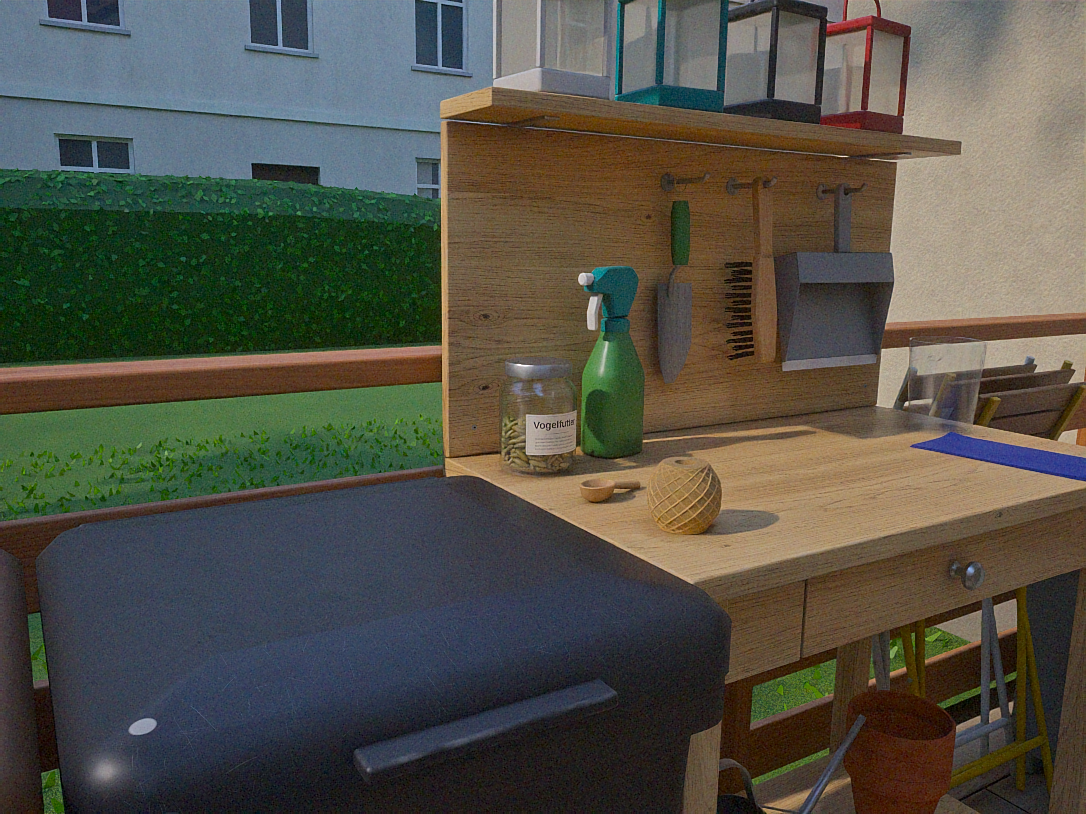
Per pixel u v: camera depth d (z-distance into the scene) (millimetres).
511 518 864
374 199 9533
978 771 1749
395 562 737
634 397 1217
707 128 1186
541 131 1192
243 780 498
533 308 1230
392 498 919
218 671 554
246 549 762
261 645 584
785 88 1268
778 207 1441
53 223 7934
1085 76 2227
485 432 1223
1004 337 1879
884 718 1470
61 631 648
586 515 961
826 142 1324
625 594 694
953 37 2518
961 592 1068
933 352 2655
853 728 1356
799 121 1284
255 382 1076
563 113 1068
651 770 703
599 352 1205
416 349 1240
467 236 1160
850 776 1429
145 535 796
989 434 1412
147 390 1013
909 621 1021
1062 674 1887
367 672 568
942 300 2616
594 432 1211
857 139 1337
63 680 583
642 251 1312
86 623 638
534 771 614
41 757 1050
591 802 676
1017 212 2403
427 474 1256
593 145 1238
